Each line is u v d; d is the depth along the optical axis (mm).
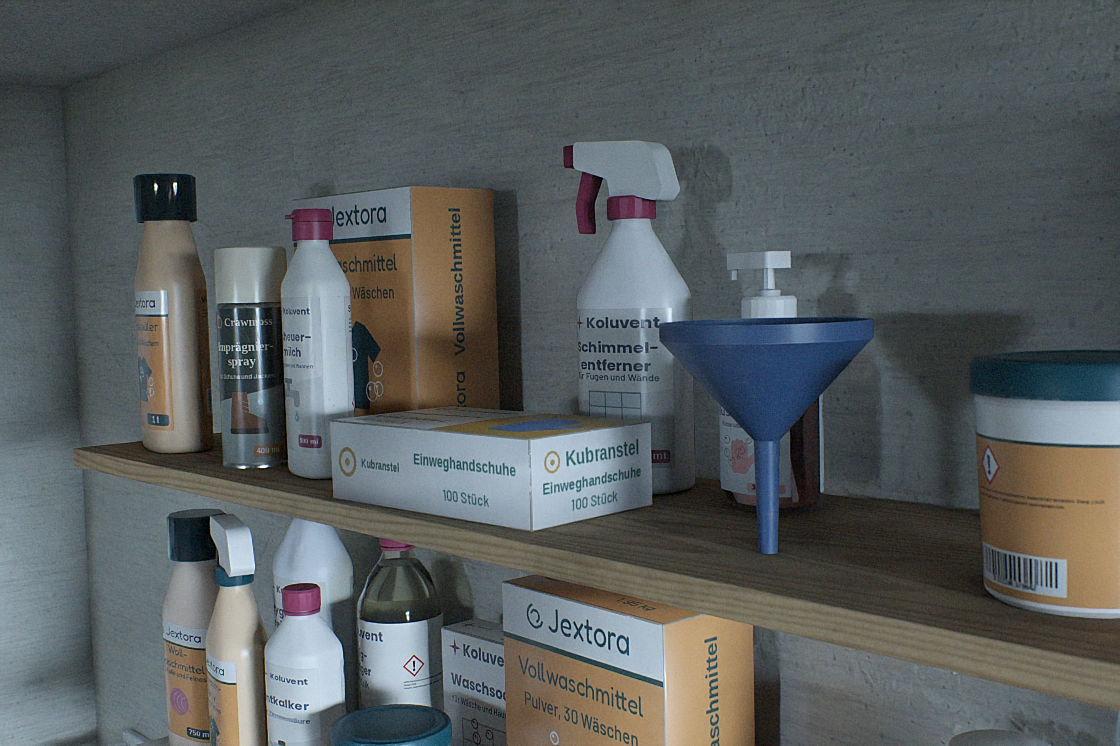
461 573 1287
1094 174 773
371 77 1344
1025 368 574
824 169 921
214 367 1661
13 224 1943
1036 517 580
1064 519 572
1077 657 519
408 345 1110
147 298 1245
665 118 1034
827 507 868
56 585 2008
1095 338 780
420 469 881
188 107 1664
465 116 1229
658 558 723
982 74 824
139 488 1867
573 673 979
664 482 932
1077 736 807
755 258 857
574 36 1107
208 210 1642
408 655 1219
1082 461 565
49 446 1992
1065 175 787
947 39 840
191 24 1530
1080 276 784
